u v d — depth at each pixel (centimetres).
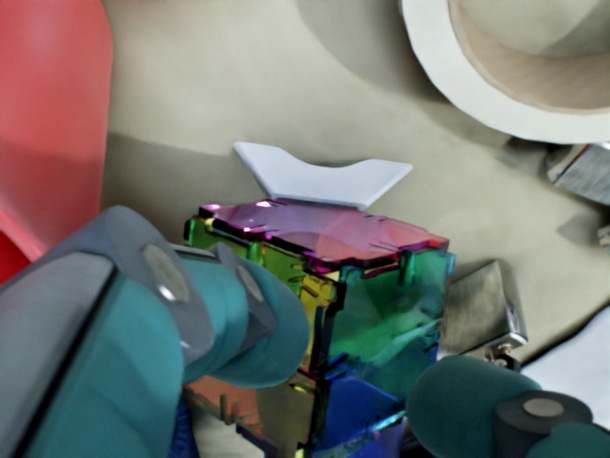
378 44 18.2
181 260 7.2
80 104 13.6
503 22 17.4
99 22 16.5
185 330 6.0
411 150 21.3
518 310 24.4
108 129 21.2
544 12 17.0
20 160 10.7
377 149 21.4
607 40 17.6
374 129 20.7
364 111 20.1
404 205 23.5
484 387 11.0
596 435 9.2
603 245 22.8
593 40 17.6
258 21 17.8
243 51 18.6
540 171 21.8
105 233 5.7
